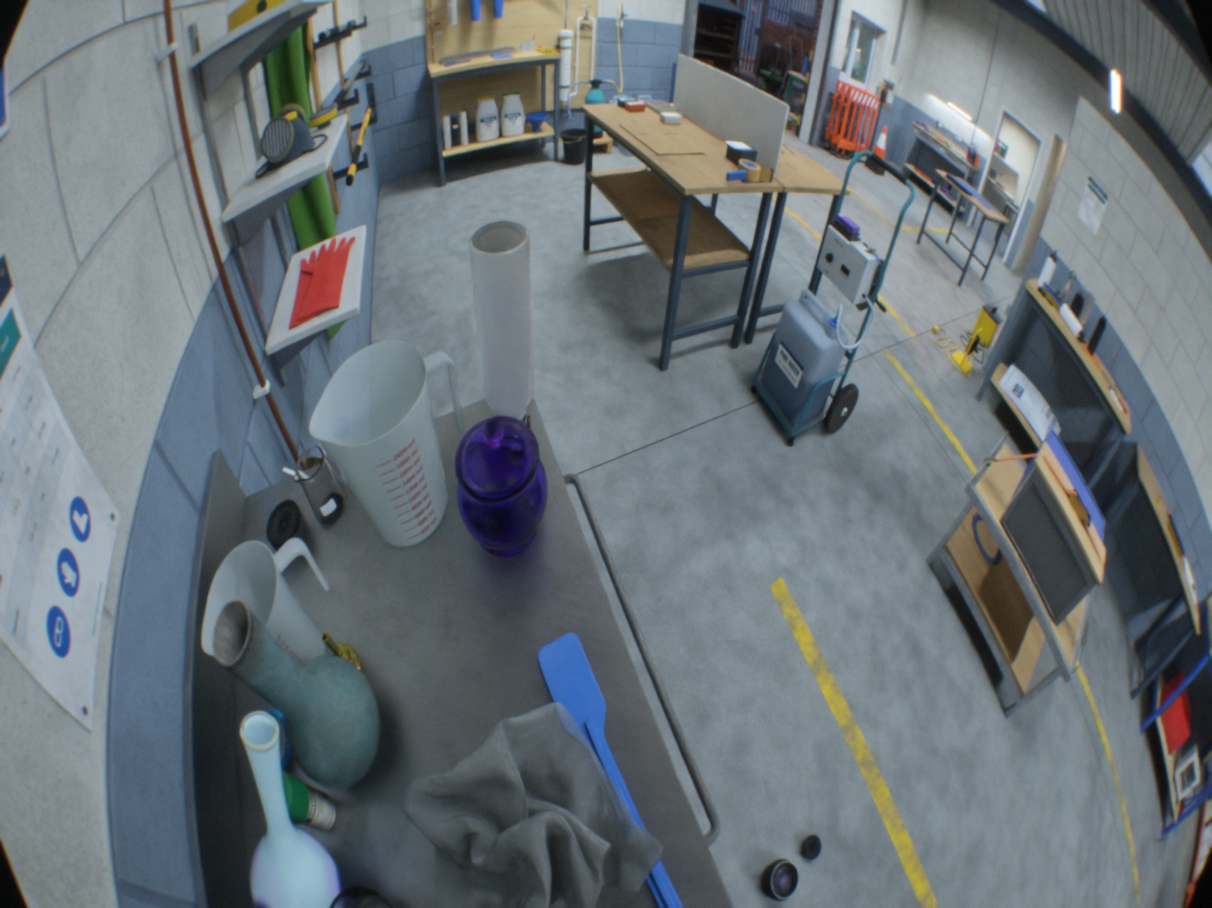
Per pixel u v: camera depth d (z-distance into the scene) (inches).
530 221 120.83
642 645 22.92
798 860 40.31
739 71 349.01
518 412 22.83
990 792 40.01
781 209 74.12
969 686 50.93
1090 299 55.61
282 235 35.59
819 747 48.41
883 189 197.77
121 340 10.29
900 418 85.91
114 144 7.47
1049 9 69.53
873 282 67.40
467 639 19.62
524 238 17.94
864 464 76.99
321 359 48.64
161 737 9.07
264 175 24.97
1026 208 160.25
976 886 32.07
